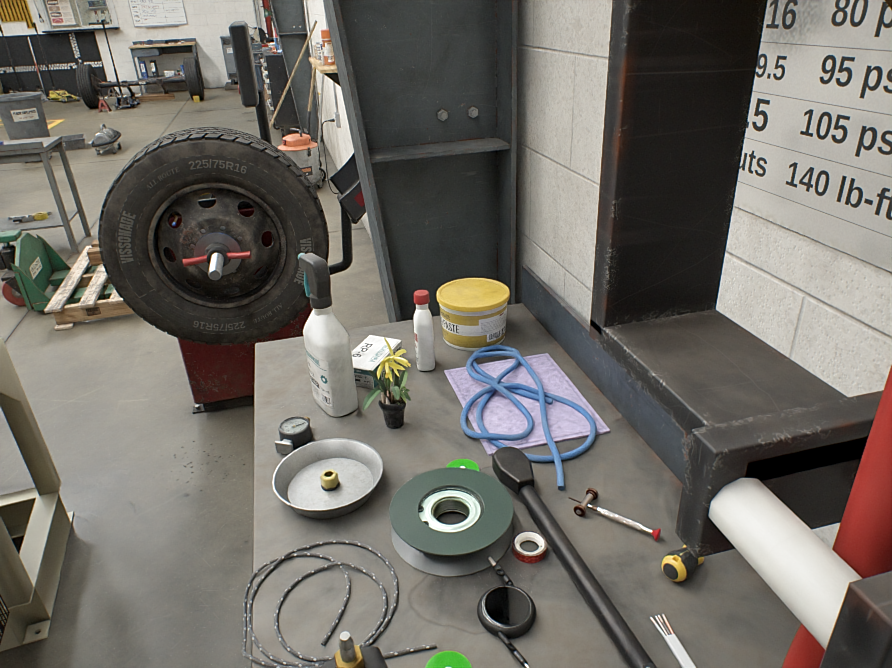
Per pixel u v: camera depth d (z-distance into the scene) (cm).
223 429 261.9
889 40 55.4
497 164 150.2
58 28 1280.7
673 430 90.3
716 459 17.3
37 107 741.3
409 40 133.8
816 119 64.1
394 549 81.9
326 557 80.7
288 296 229.3
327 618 73.2
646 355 22.8
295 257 224.2
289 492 91.6
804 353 71.0
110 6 1278.8
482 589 75.8
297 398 114.3
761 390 20.5
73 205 580.3
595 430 100.1
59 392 293.3
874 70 57.2
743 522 16.9
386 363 97.9
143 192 202.2
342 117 528.9
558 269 135.1
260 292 228.3
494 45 138.5
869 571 16.4
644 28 20.1
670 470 92.8
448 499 85.4
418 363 120.0
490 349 126.0
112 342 335.5
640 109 21.3
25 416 196.8
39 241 395.4
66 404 284.0
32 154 428.6
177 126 948.2
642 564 78.1
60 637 177.7
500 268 160.2
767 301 75.5
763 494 17.3
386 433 103.9
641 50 20.4
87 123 1012.9
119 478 237.2
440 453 98.8
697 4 20.2
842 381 66.5
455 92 140.8
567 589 75.3
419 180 147.4
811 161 65.5
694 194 23.2
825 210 64.8
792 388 20.5
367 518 87.1
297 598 75.8
